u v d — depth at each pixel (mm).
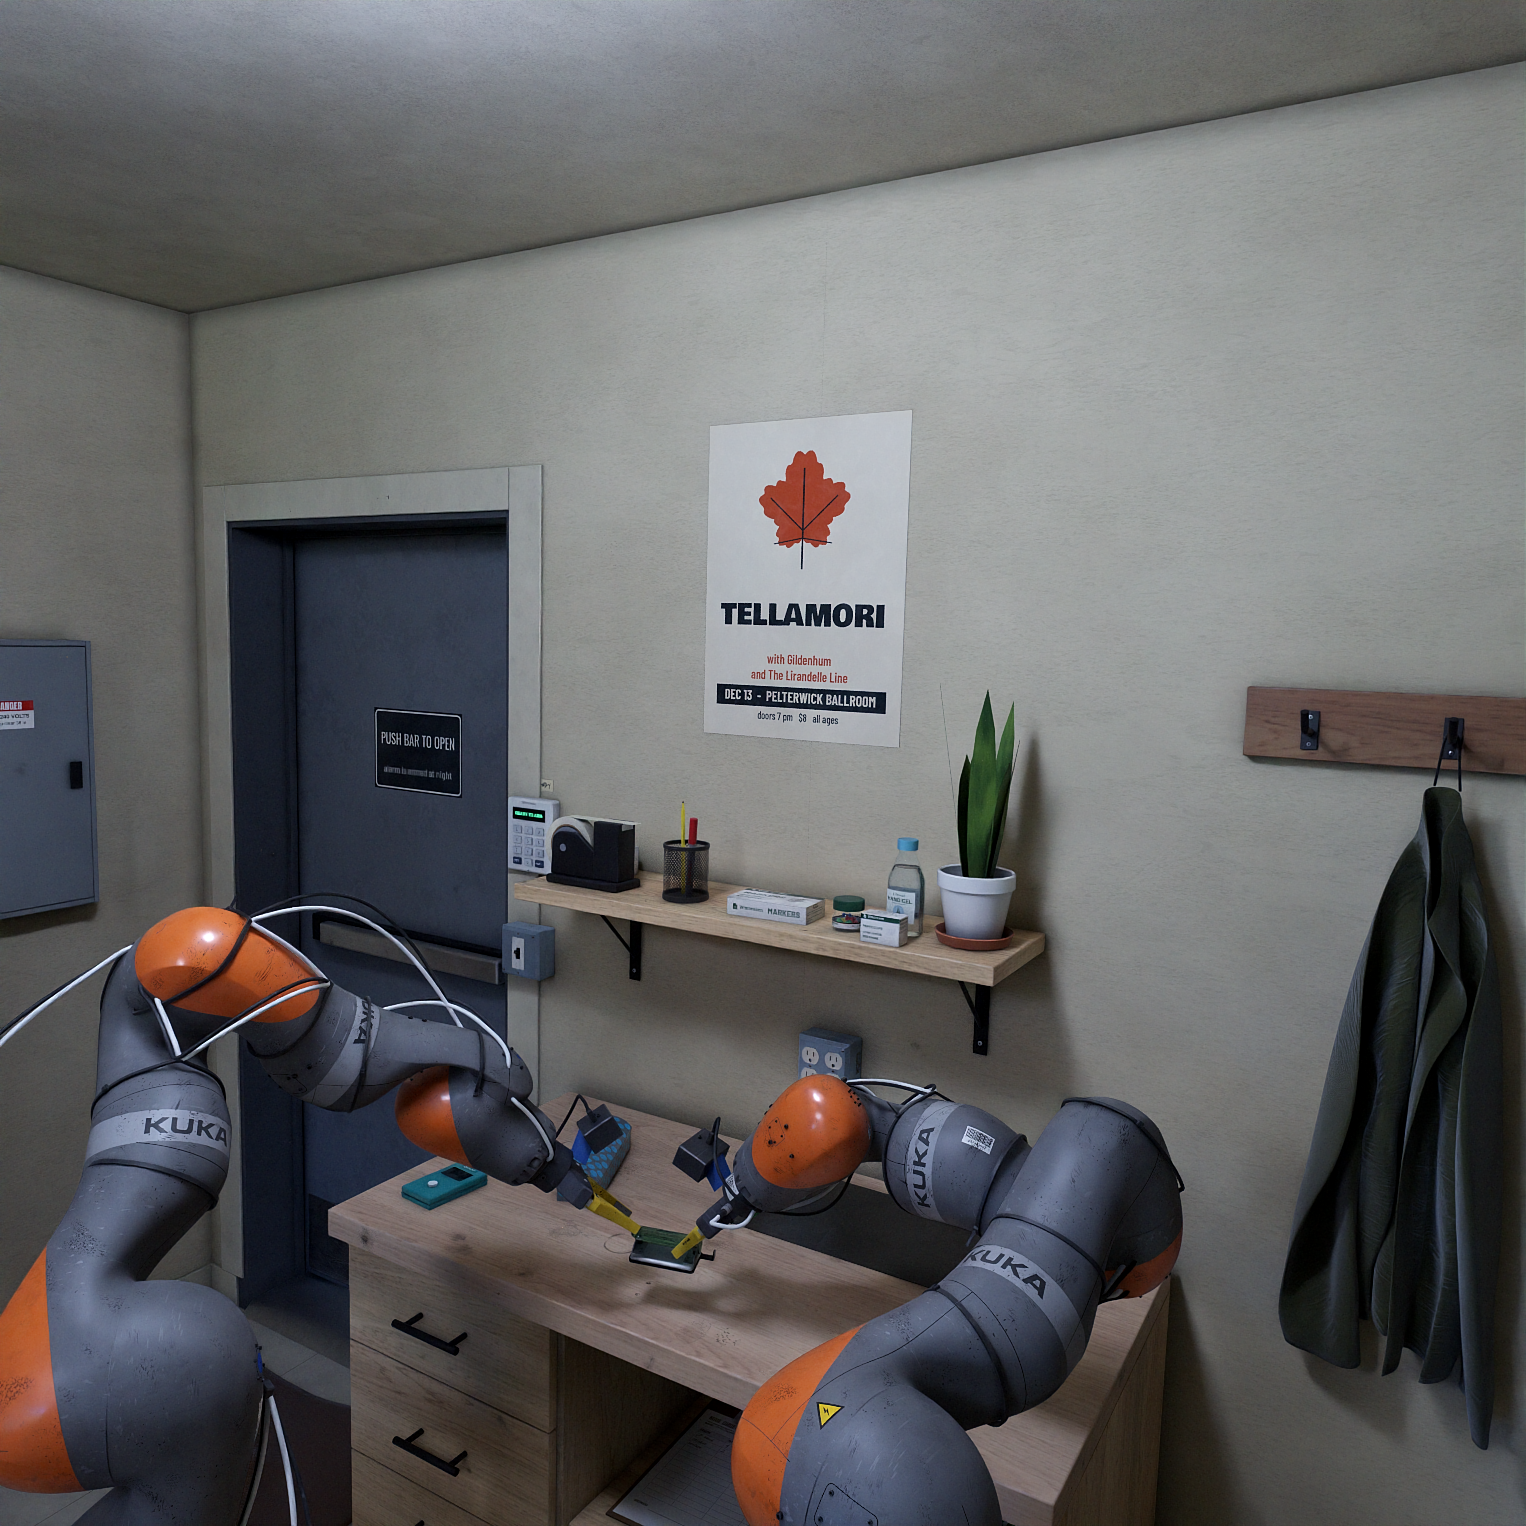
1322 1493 1738
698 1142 1594
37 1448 1013
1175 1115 1805
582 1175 1585
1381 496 1597
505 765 2697
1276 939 1710
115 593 2783
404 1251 1812
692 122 1722
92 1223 1123
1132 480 1764
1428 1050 1507
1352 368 1603
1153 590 1761
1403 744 1588
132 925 2883
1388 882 1550
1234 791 1724
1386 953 1575
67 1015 2763
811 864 2101
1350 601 1627
